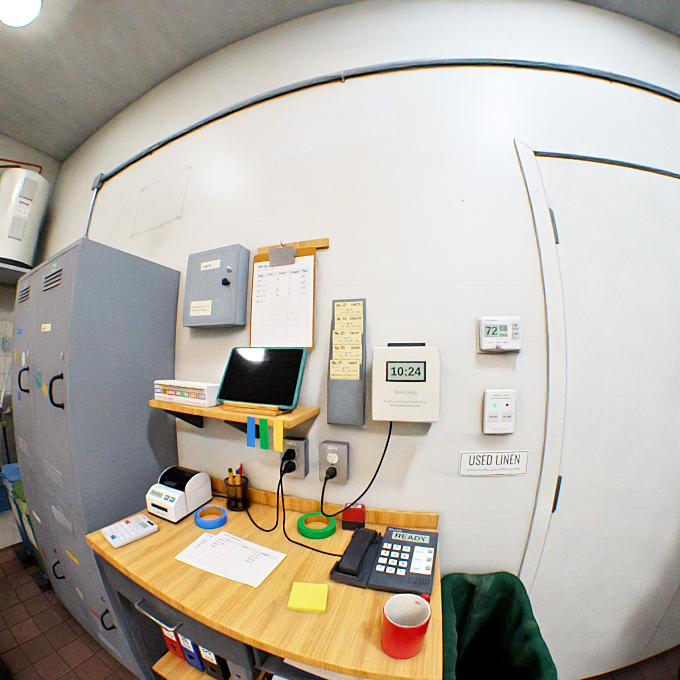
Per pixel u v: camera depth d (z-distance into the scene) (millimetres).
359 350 790
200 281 923
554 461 621
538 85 671
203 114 1129
